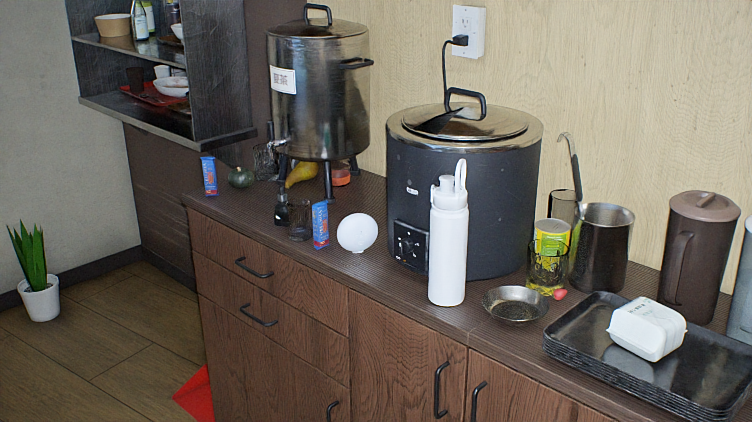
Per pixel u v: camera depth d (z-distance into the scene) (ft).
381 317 4.928
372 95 6.604
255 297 6.095
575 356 3.893
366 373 5.259
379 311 4.924
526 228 4.896
